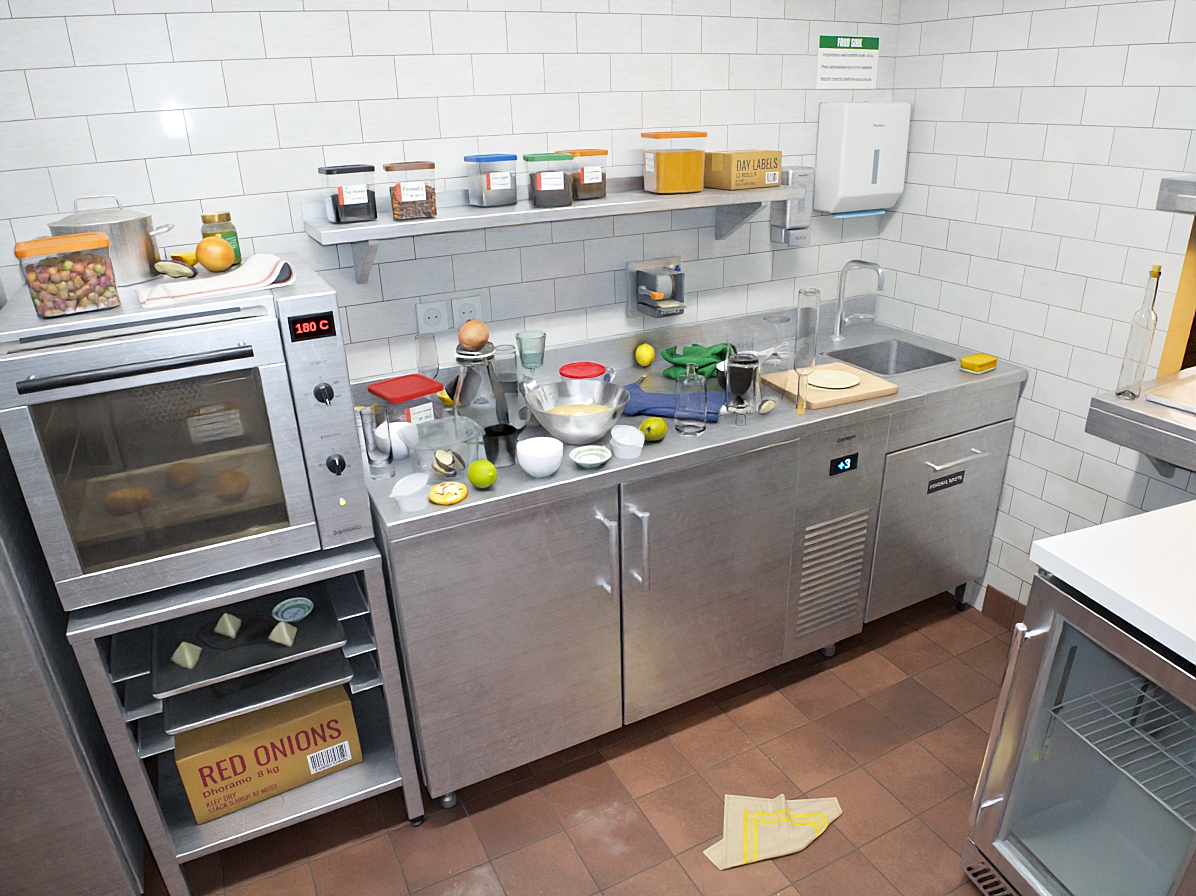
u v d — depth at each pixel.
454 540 1.702
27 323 1.349
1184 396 1.908
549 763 2.195
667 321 2.550
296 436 1.546
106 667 1.520
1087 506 2.322
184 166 1.797
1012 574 2.616
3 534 1.333
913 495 2.365
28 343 1.317
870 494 2.278
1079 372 2.260
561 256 2.306
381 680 1.822
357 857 1.921
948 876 1.815
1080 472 2.321
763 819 1.991
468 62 2.001
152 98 1.721
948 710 2.325
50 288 1.352
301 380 1.513
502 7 1.989
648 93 2.249
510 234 2.213
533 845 1.945
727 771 2.147
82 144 1.690
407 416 1.968
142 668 1.575
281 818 1.820
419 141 2.016
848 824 1.968
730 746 2.231
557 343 2.399
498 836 1.973
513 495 1.716
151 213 1.665
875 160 2.537
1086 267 2.174
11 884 1.477
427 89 1.980
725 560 2.096
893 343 2.707
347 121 1.922
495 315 2.278
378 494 1.732
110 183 1.741
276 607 1.896
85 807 1.495
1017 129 2.267
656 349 2.532
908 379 2.325
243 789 1.830
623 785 2.114
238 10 1.735
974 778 2.083
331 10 1.820
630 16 2.146
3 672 1.340
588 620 1.953
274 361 1.478
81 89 1.654
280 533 1.599
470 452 1.927
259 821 1.812
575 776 2.149
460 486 1.712
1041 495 2.457
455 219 1.860
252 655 1.763
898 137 2.548
